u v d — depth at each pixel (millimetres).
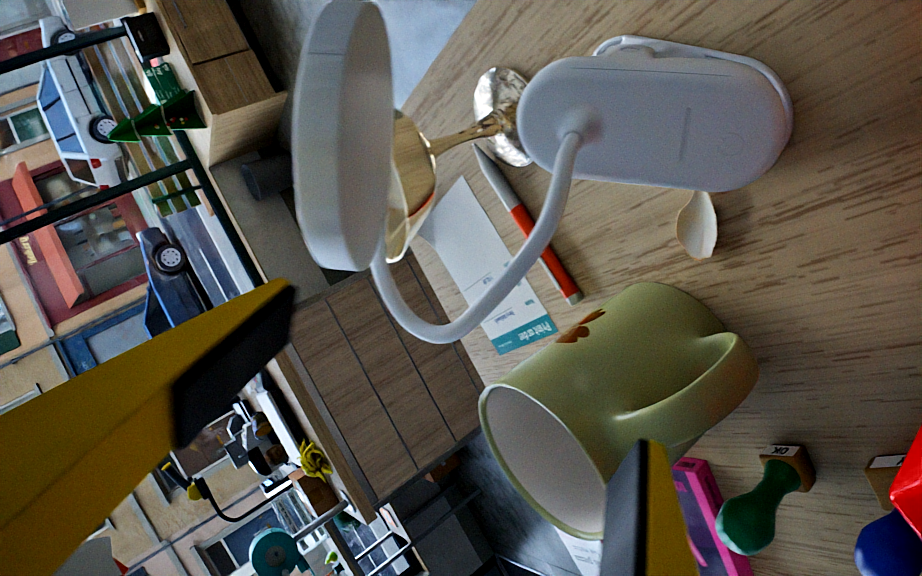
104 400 70
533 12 315
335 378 1666
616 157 249
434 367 1812
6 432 61
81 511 65
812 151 227
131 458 73
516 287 451
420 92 440
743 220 269
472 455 3290
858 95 203
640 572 72
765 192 253
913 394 232
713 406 226
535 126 255
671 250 313
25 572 58
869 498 271
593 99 238
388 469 1675
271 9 2810
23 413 64
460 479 3650
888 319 229
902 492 160
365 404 1688
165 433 80
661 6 253
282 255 3605
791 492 314
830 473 286
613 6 273
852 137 212
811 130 224
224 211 3610
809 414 283
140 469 76
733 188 239
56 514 61
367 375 1709
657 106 230
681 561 74
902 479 163
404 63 2089
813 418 282
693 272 307
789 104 224
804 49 212
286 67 2975
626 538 80
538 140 258
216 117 2916
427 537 3615
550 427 349
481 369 568
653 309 307
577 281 389
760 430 315
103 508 70
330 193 135
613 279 360
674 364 281
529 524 3070
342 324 1711
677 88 222
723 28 235
